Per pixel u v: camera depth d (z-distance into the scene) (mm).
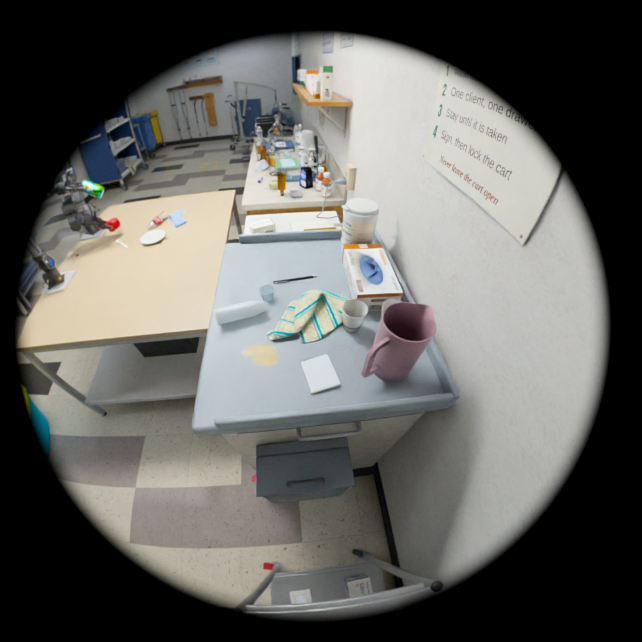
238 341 660
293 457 692
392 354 503
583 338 291
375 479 1344
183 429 1511
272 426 531
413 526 878
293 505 1268
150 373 1499
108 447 1411
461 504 586
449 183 555
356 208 777
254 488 1317
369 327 693
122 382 1454
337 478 658
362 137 1105
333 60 1406
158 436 1476
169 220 1575
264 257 893
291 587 812
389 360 522
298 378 593
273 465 678
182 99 5004
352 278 725
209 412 539
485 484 500
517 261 399
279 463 682
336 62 1346
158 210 1675
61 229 3200
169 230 1492
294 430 656
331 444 714
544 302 354
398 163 795
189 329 1001
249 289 787
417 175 690
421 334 544
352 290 733
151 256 1321
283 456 694
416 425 840
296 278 811
